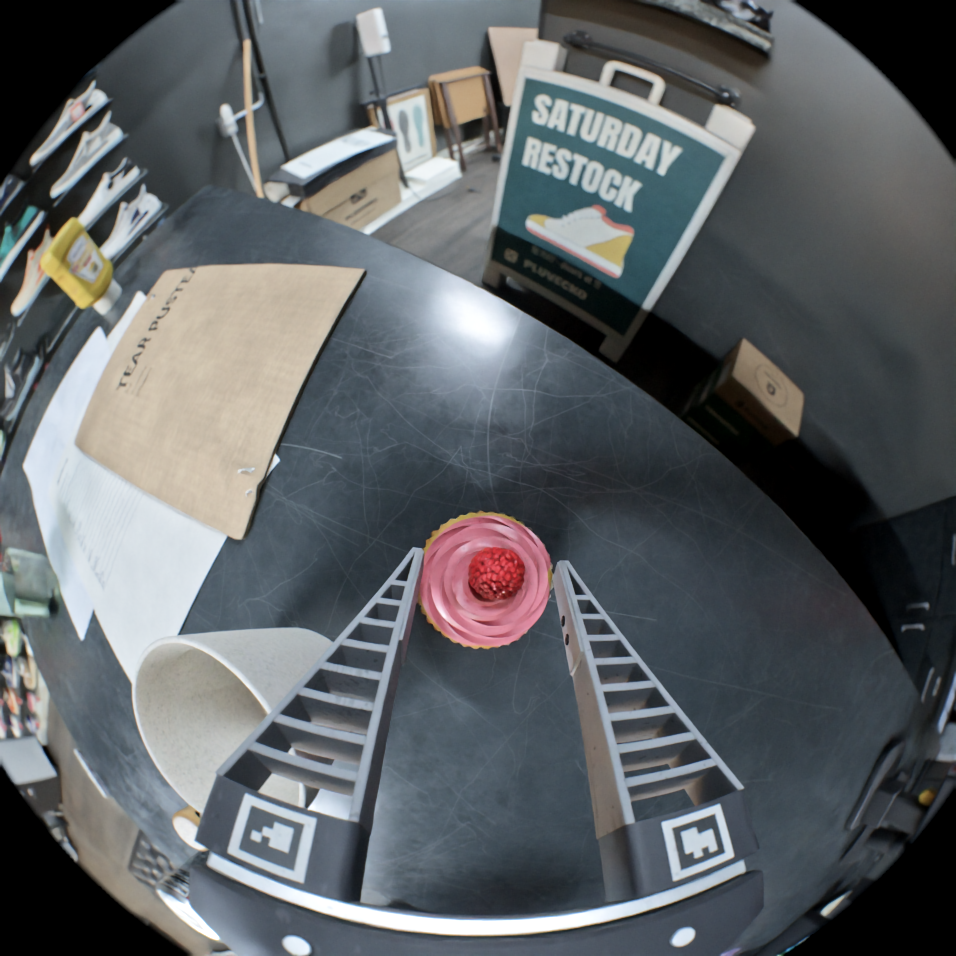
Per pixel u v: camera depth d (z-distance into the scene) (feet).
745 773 0.518
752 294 3.058
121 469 0.639
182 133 1.848
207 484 0.647
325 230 0.885
